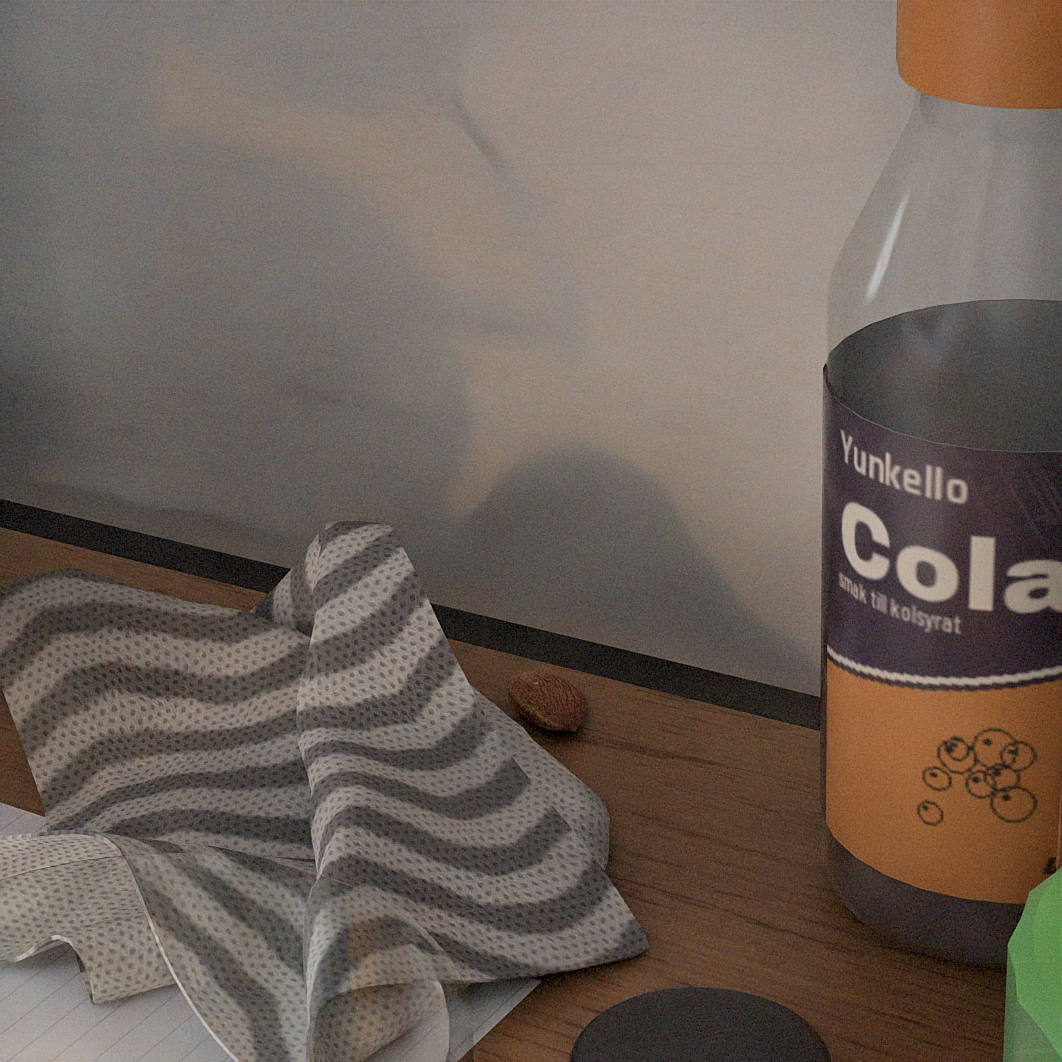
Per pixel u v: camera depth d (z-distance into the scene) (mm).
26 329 729
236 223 676
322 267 667
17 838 534
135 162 686
